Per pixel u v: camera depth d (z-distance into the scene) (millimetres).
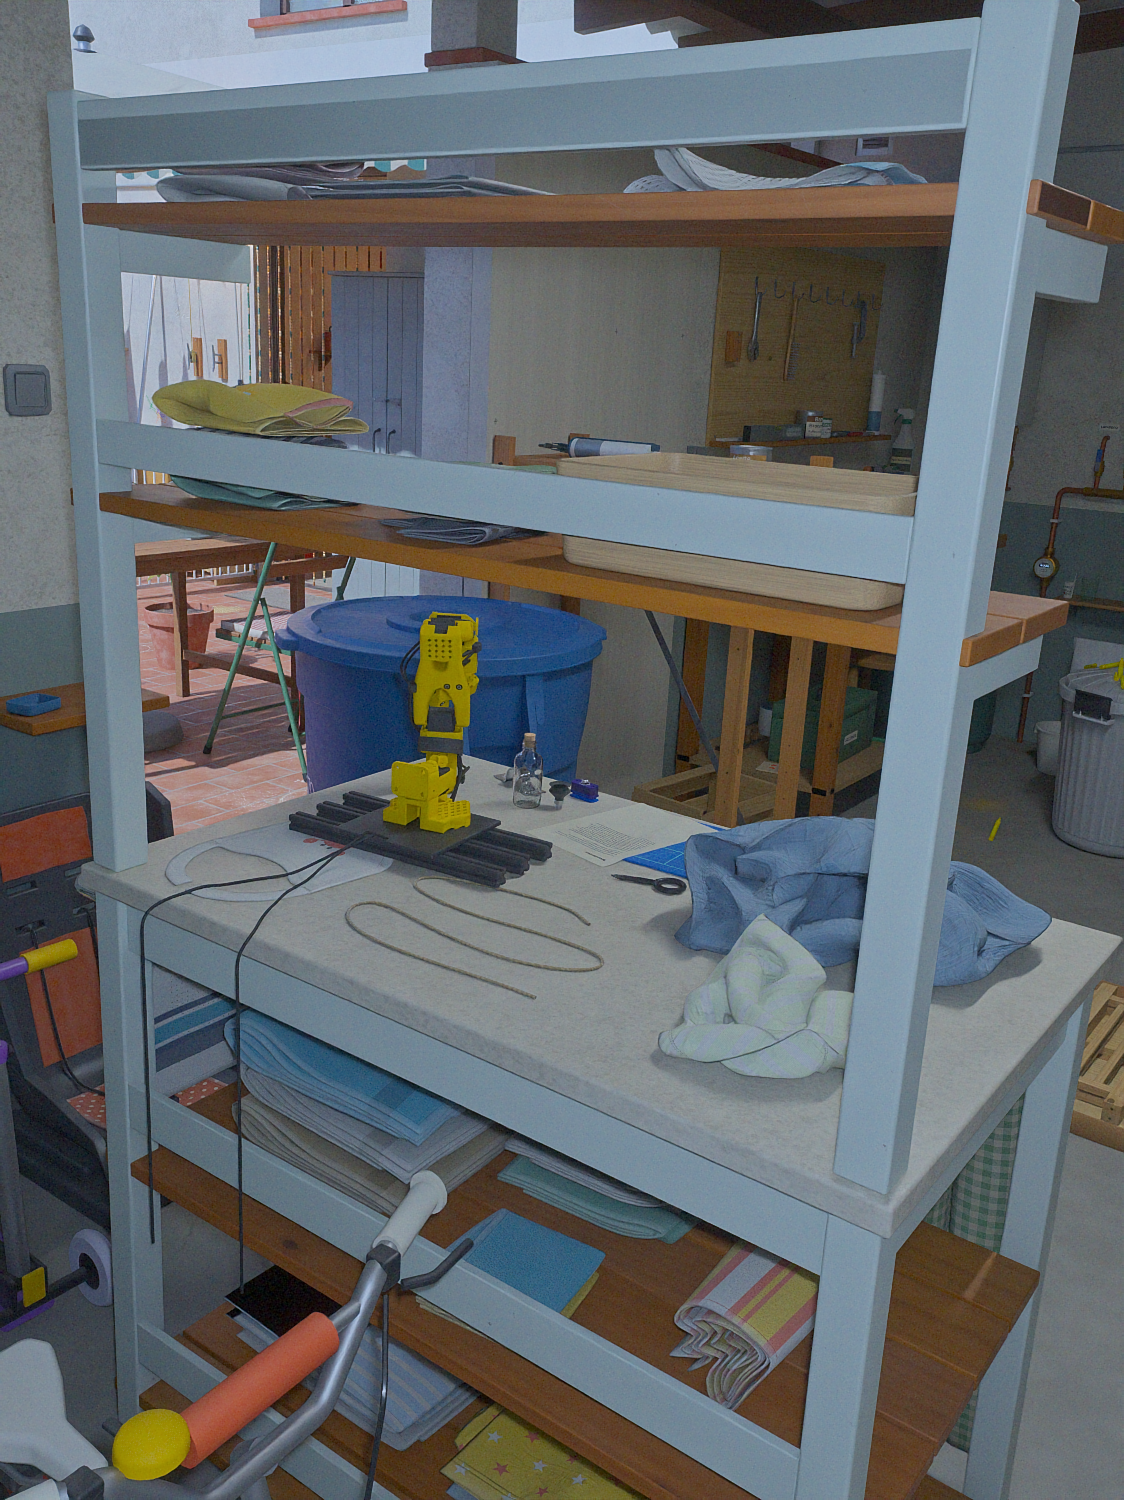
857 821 1533
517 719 2720
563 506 1057
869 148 5518
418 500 1146
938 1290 1491
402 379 6486
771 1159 1053
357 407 6697
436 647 1603
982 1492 1653
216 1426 970
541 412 3390
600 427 3611
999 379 840
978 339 841
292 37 7041
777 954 1256
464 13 3030
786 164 4228
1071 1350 2091
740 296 4137
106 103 1274
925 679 906
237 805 4263
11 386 2287
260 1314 1809
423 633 1595
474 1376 1337
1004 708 5521
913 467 5541
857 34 850
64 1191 2288
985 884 1508
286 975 1399
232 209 1205
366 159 1109
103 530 1419
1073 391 5118
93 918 2497
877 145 5377
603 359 3557
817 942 1355
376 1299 1110
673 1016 1266
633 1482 1234
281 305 7732
